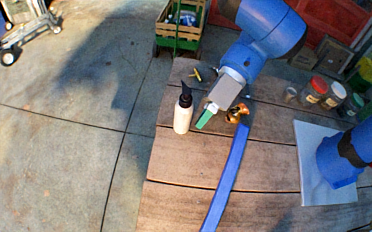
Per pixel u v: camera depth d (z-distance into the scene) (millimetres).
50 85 1412
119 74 1583
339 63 1851
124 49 1792
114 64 1649
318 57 2056
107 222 922
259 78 614
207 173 407
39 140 1111
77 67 1576
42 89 1373
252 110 527
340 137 392
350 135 342
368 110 531
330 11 1700
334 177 389
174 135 449
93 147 1176
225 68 345
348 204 385
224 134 471
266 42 272
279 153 459
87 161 1113
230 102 338
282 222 354
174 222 336
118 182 1078
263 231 341
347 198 385
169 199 363
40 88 1376
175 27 1354
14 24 1996
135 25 2090
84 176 1052
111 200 1005
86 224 883
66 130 1205
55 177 998
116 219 945
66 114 1279
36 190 908
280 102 565
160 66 1702
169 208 352
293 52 263
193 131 470
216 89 334
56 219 846
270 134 489
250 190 396
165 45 1528
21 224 739
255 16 241
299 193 399
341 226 346
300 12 1858
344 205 383
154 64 1708
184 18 1543
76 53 1691
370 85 1988
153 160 406
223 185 362
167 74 1653
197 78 567
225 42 2092
